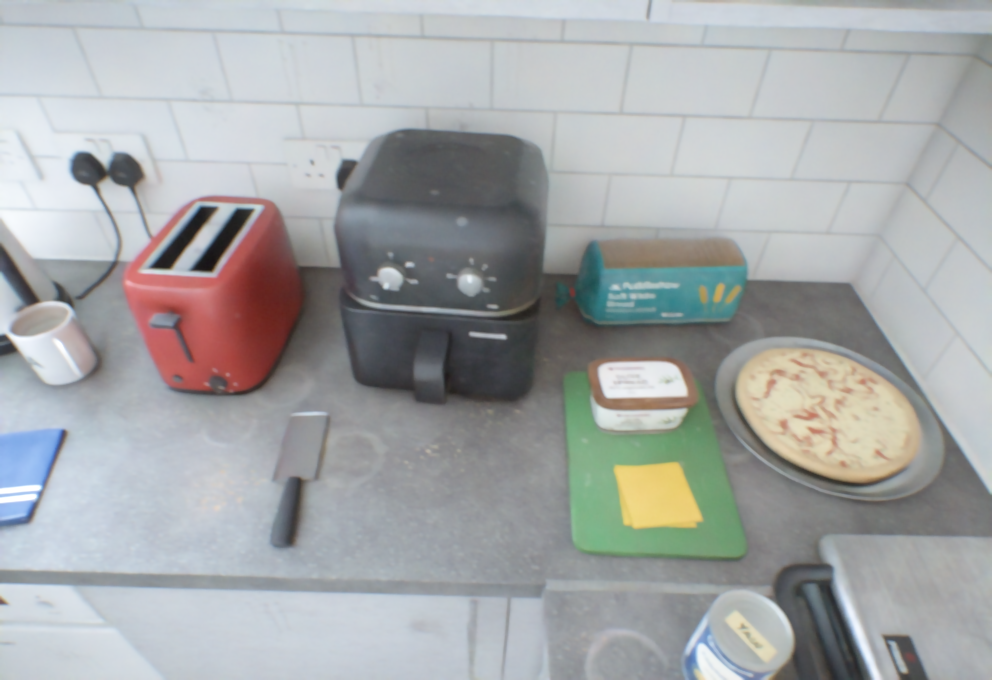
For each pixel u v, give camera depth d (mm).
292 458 814
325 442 842
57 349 868
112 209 1070
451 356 826
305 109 943
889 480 817
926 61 880
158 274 796
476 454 834
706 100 924
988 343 834
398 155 798
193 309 787
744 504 787
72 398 889
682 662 644
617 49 876
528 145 838
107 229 1098
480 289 724
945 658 555
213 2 562
